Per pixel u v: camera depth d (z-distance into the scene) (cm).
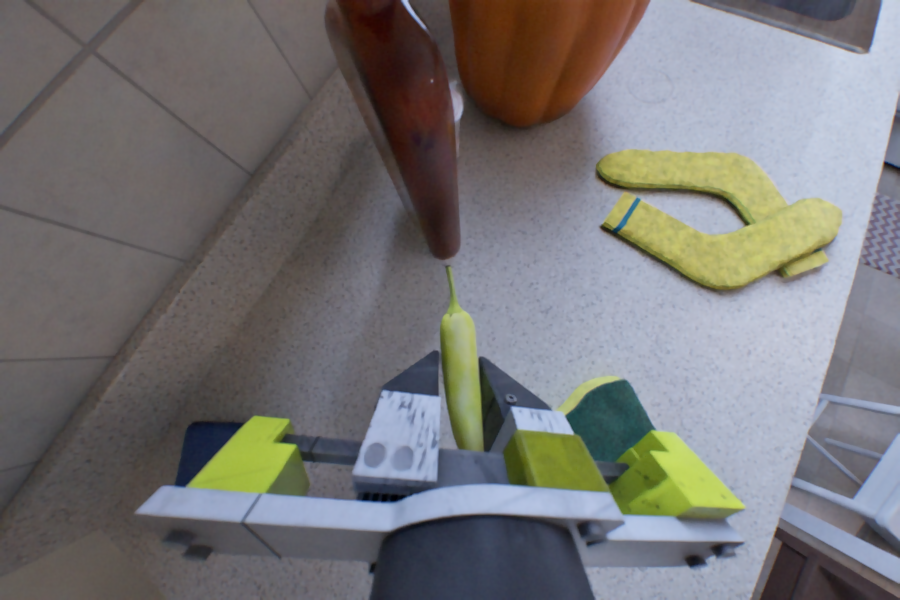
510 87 21.5
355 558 5.7
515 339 23.0
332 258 26.2
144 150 14.6
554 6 16.2
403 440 6.1
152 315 18.8
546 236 24.8
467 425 11.7
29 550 18.0
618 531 5.4
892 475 57.1
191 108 15.4
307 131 21.6
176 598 20.8
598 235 24.3
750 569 17.9
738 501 5.8
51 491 17.6
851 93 25.2
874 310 101.2
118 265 16.0
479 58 20.5
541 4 16.3
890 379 95.4
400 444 6.0
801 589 51.8
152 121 14.3
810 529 63.3
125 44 12.1
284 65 18.6
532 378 22.1
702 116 26.1
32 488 16.8
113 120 13.0
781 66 26.6
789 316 21.3
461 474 6.0
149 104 13.8
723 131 25.5
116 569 28.4
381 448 5.9
